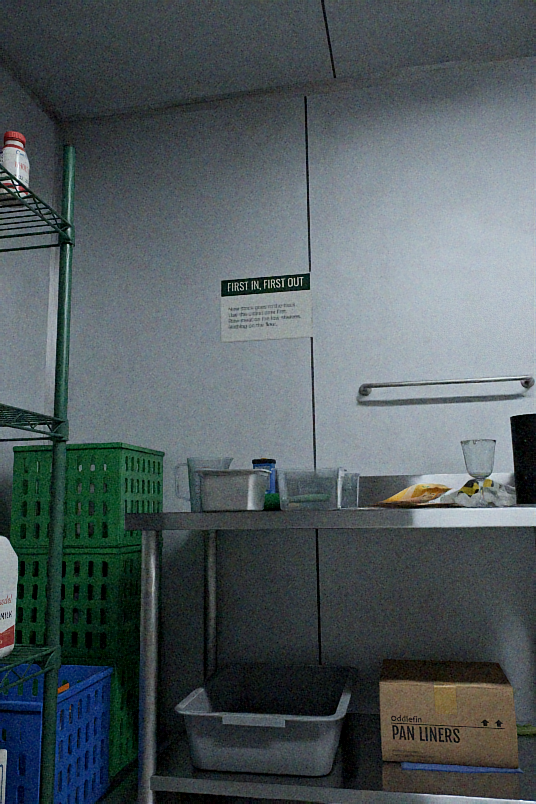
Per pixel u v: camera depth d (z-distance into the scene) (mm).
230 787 1438
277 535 2082
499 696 1506
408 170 2181
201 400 2200
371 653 1973
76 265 2372
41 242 2308
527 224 2077
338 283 2169
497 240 2088
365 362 2111
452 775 1453
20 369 2143
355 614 1999
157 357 2255
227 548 2107
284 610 2043
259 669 1944
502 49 2124
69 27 2000
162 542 2074
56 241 2401
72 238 1358
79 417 2278
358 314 2140
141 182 2371
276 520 1467
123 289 2320
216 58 2145
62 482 1281
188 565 2124
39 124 2333
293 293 2191
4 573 1143
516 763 1479
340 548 2038
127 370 2270
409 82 2228
